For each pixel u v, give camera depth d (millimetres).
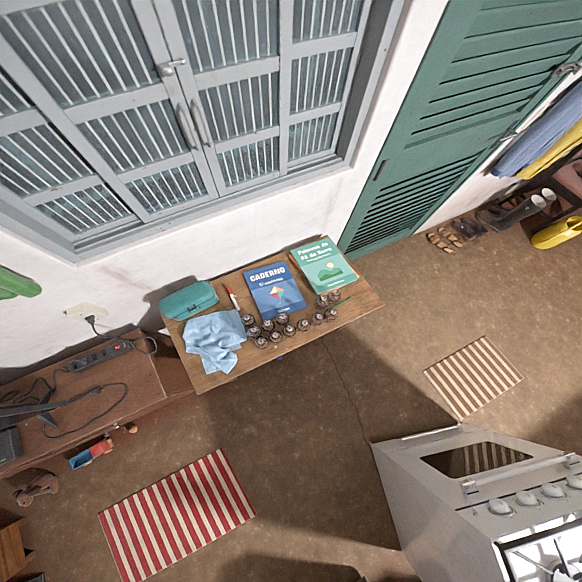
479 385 1554
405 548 1162
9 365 978
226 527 1267
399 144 806
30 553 1190
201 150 559
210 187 671
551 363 1612
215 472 1368
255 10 376
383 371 1595
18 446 883
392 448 1260
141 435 1444
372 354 1638
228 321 988
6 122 379
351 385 1561
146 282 889
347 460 1398
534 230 2014
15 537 1158
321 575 1190
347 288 1055
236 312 1010
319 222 1069
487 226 2064
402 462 1084
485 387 1549
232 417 1487
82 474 1360
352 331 1700
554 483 723
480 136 996
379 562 1210
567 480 694
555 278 1869
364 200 1067
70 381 993
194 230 747
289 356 1633
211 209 725
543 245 1924
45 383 984
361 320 1732
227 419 1482
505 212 2015
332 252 1091
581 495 643
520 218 1823
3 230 485
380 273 1879
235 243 921
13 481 1339
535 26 585
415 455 1128
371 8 456
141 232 682
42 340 922
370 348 1654
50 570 1182
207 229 771
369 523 1278
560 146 1373
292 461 1396
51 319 826
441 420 1479
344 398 1531
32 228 528
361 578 1184
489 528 608
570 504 621
